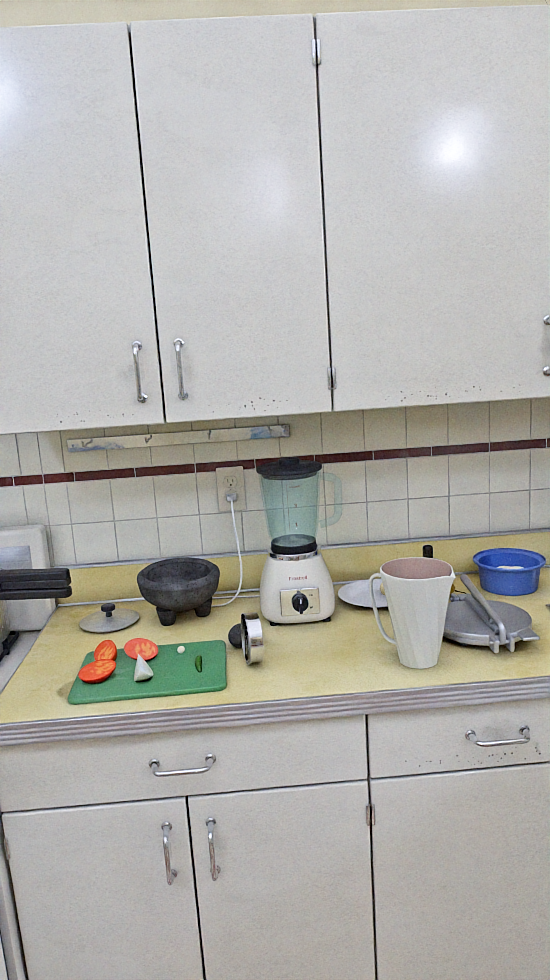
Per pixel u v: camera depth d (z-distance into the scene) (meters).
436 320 1.461
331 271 1.429
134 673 1.399
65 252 1.392
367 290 1.441
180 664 1.442
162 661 1.461
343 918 1.417
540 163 1.412
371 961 1.441
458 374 1.486
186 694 1.338
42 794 1.323
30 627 1.795
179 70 1.340
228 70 1.345
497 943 1.451
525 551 1.831
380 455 1.839
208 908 1.393
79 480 1.805
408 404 1.492
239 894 1.391
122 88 1.340
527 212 1.430
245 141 1.372
